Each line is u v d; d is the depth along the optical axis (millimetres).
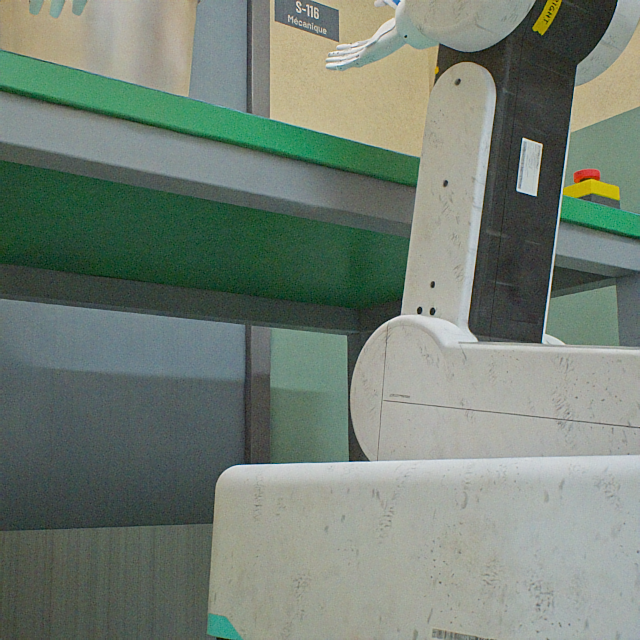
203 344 2029
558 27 896
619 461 589
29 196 1179
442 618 617
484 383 806
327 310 1909
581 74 967
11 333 1788
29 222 1295
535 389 762
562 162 944
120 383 1904
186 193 1009
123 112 920
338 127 2356
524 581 586
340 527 701
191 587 1930
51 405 1814
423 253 930
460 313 885
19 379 1785
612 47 944
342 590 684
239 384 2067
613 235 1374
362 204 1098
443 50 952
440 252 912
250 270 1597
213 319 1783
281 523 743
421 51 2570
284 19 2303
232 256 1498
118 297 1643
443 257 908
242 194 1014
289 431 2141
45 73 878
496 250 895
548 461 613
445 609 617
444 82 930
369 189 1108
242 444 2050
